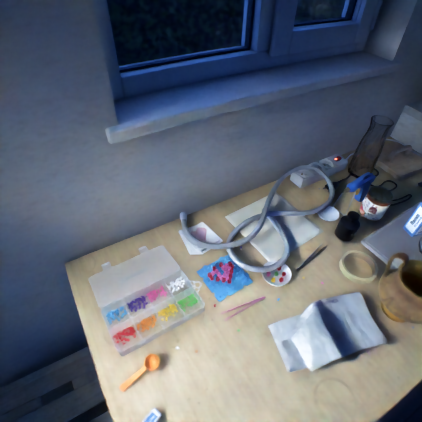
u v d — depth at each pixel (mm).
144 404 523
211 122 712
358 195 890
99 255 756
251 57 780
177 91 710
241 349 596
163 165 723
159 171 729
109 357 580
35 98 485
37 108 497
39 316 846
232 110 695
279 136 872
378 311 655
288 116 835
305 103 835
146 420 496
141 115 623
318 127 940
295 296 682
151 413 504
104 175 655
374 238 791
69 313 909
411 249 766
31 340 899
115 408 517
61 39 450
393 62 908
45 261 725
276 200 909
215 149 776
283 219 854
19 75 452
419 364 573
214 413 515
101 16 550
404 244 777
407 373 561
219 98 684
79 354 975
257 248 779
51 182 599
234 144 800
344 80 825
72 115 535
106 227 758
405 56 930
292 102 806
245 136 801
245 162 870
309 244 791
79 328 989
